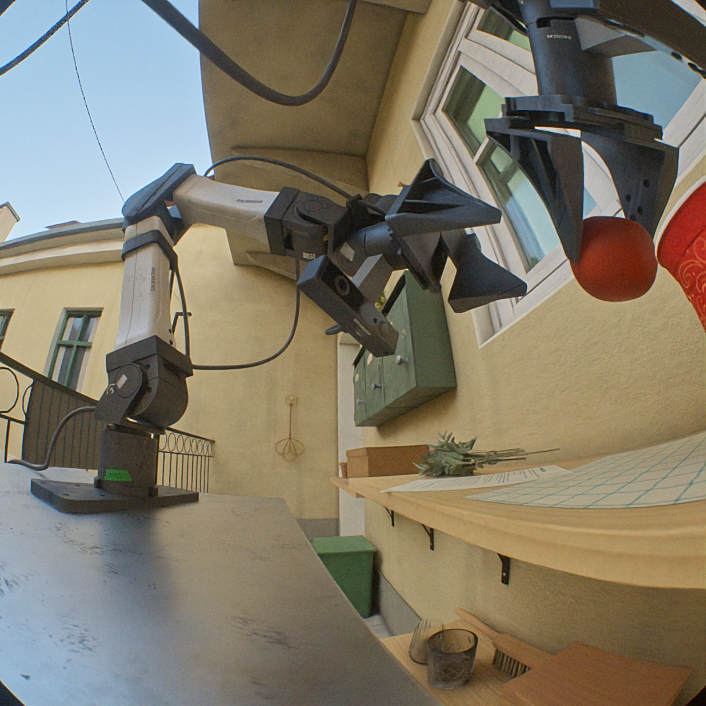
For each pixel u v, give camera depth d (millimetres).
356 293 261
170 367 271
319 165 1994
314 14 965
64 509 104
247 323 3196
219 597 74
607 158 127
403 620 790
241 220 322
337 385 3123
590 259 127
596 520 73
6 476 99
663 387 204
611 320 291
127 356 217
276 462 2690
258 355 3080
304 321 3345
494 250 658
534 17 64
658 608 99
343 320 266
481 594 459
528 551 94
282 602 78
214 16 830
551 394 403
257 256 3258
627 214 128
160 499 213
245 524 200
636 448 226
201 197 317
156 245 285
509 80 471
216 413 2747
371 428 1572
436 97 901
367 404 1191
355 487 479
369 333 273
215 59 61
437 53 739
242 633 53
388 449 758
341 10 948
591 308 327
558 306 395
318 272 227
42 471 176
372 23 1047
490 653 292
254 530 185
